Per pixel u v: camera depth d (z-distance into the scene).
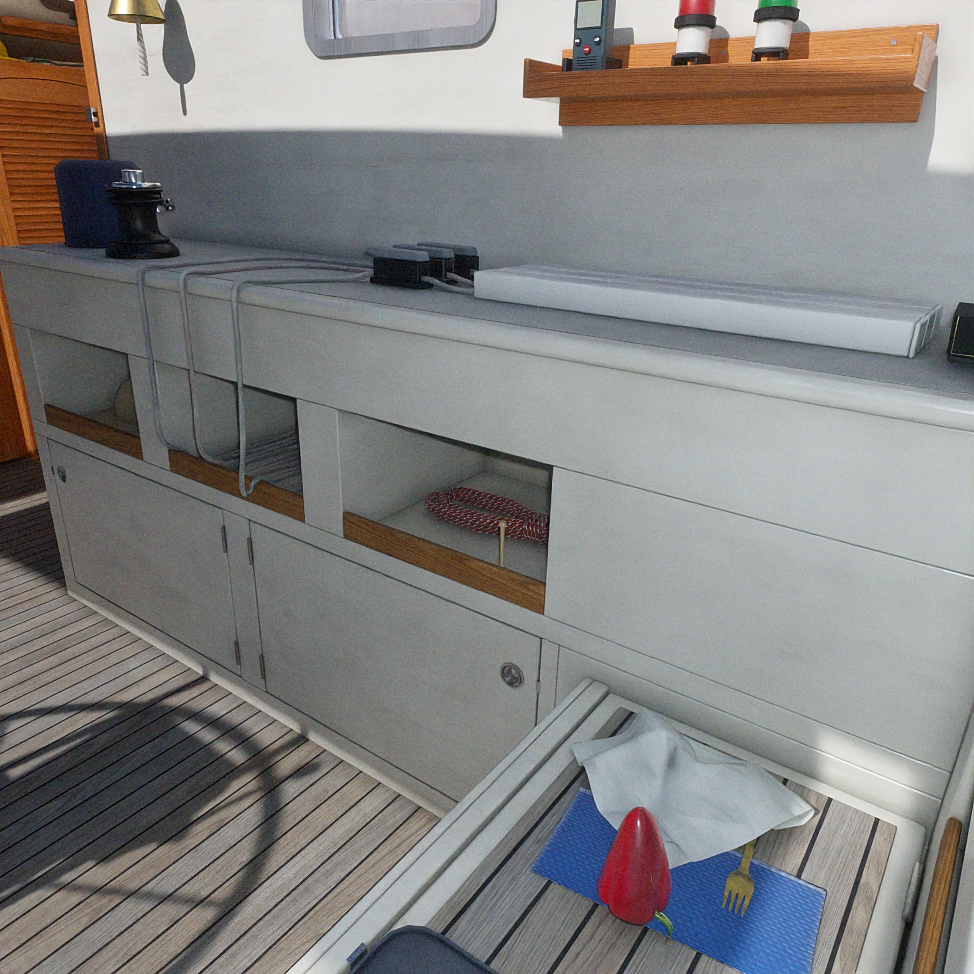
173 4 1.878
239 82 1.826
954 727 0.851
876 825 0.887
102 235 1.806
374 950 0.681
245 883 1.317
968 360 0.888
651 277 1.225
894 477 0.810
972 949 0.352
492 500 1.478
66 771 1.547
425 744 1.417
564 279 1.174
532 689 1.214
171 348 1.515
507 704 1.258
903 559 0.830
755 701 0.987
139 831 1.413
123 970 1.170
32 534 2.516
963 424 0.746
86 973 1.165
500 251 1.545
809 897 0.792
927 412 0.760
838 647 0.901
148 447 1.678
